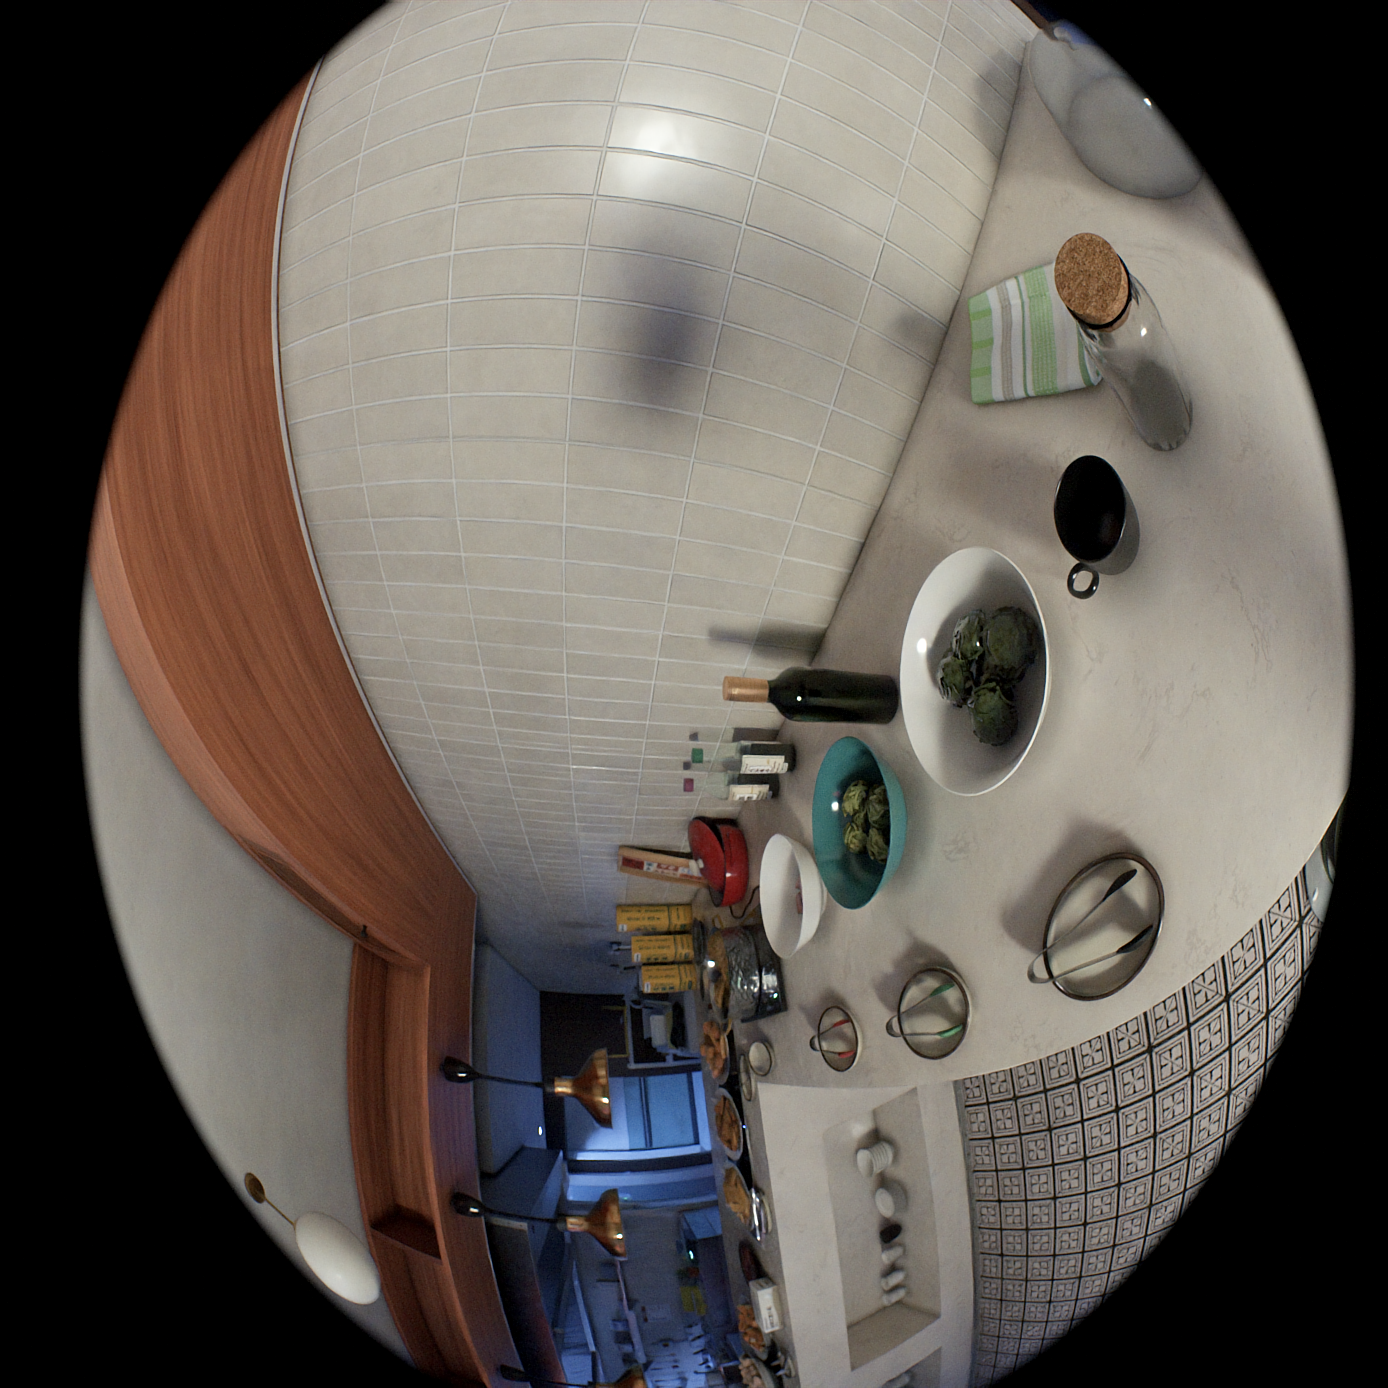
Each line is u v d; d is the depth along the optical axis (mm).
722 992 1156
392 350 395
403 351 404
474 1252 564
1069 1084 615
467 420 512
